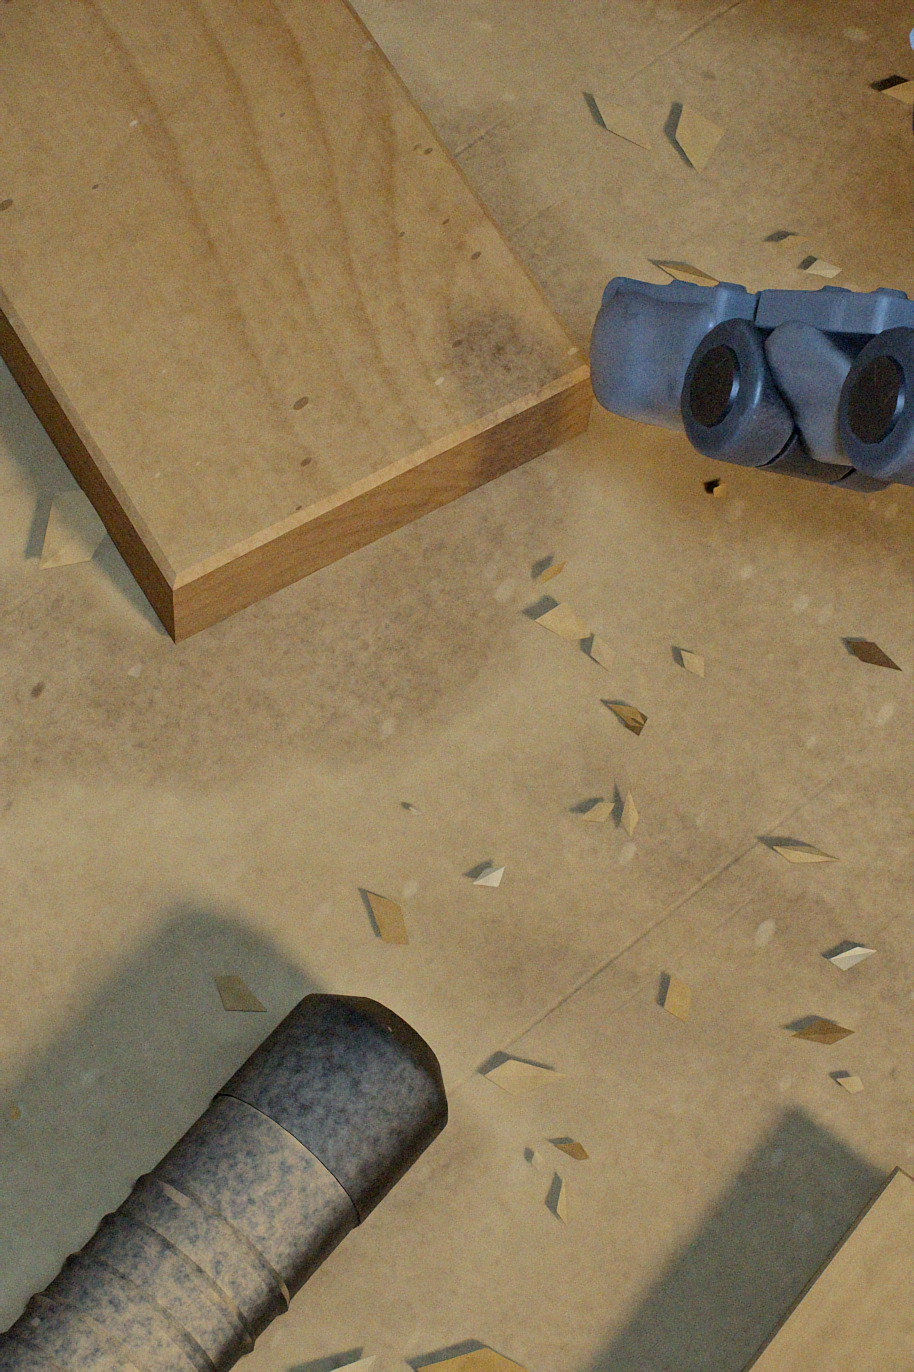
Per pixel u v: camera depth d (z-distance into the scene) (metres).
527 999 0.451
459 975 0.452
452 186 0.472
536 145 0.497
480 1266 0.437
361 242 0.469
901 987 0.452
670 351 0.346
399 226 0.470
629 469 0.479
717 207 0.494
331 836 0.458
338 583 0.472
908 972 0.453
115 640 0.468
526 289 0.467
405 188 0.472
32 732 0.463
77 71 0.477
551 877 0.457
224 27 0.481
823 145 0.498
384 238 0.469
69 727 0.463
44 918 0.453
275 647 0.468
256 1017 0.449
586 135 0.498
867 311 0.320
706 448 0.338
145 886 0.455
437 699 0.466
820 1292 0.425
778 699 0.467
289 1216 0.418
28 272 0.466
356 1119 0.422
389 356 0.462
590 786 0.462
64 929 0.453
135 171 0.472
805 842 0.459
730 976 0.452
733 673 0.468
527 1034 0.449
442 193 0.472
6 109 0.475
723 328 0.338
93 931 0.453
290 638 0.468
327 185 0.472
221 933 0.453
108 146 0.473
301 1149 0.420
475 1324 0.435
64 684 0.465
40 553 0.472
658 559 0.474
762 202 0.495
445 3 0.506
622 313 0.354
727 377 0.335
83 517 0.472
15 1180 0.440
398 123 0.476
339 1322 0.435
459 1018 0.449
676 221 0.493
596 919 0.455
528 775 0.462
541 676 0.467
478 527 0.475
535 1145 0.443
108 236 0.468
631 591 0.472
